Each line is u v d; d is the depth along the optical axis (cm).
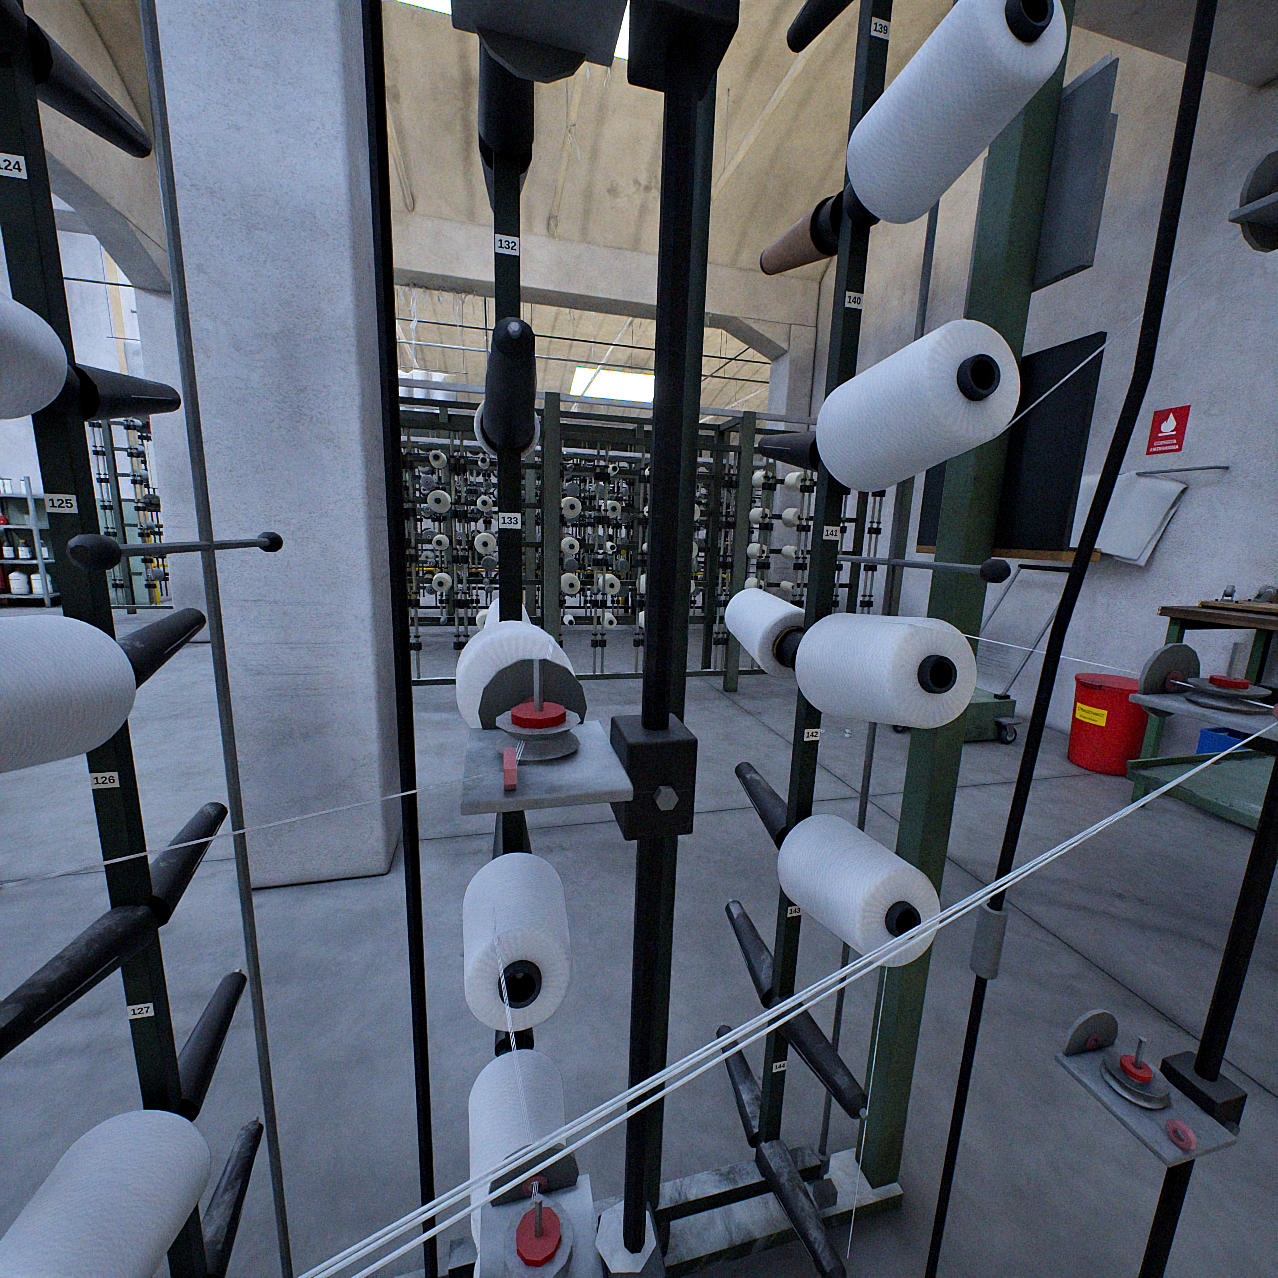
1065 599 34.6
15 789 223.9
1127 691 265.4
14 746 39.1
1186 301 274.3
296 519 151.7
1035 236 67.2
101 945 51.7
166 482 470.2
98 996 129.0
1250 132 250.3
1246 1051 125.1
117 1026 121.6
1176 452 279.2
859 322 65.1
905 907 57.3
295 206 138.7
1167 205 29.1
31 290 46.5
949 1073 117.5
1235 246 255.9
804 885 65.5
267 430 146.2
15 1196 90.8
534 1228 27.1
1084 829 221.6
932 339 47.5
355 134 147.7
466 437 713.8
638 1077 24.6
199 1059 68.9
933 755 78.8
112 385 53.2
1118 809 239.7
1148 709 34.5
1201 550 269.9
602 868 184.9
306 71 134.3
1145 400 292.1
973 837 212.6
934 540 84.5
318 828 168.8
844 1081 67.4
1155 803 246.6
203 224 134.9
